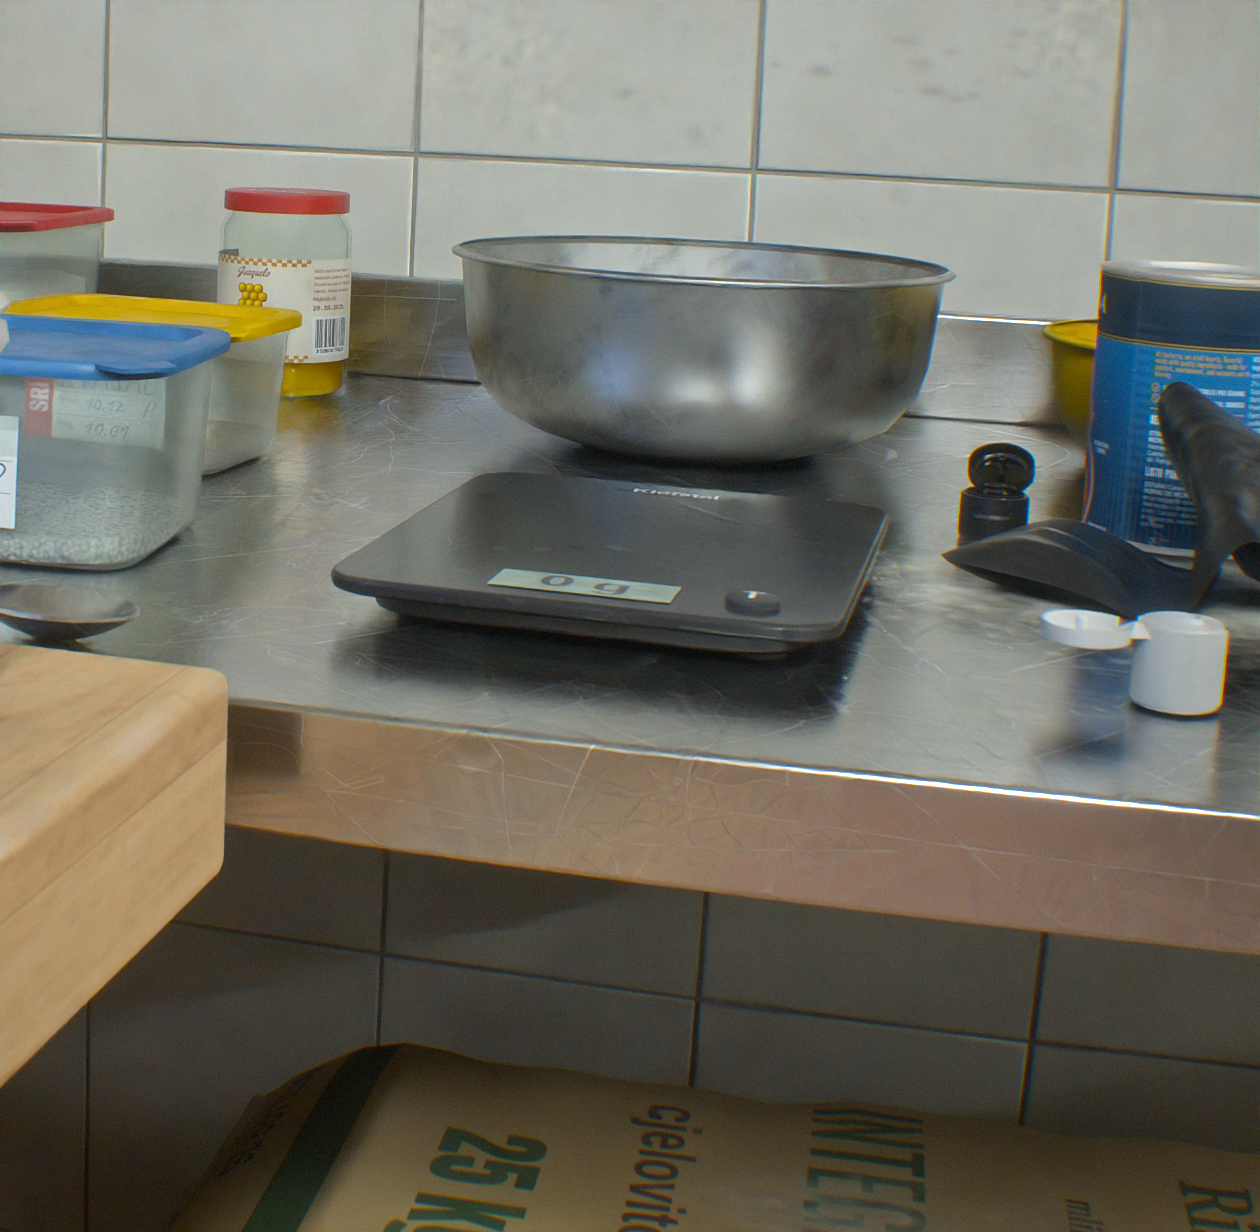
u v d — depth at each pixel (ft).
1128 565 2.670
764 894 1.968
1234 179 3.901
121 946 1.742
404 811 2.059
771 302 3.214
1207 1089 4.101
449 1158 3.273
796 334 3.232
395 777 2.058
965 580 2.701
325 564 2.685
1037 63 3.984
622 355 3.275
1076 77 3.966
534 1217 3.099
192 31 4.467
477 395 4.145
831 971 4.300
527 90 4.276
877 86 4.076
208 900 4.690
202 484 3.171
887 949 4.261
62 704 1.830
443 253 4.366
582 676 2.217
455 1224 3.074
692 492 2.913
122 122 4.535
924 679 2.237
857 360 3.283
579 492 2.888
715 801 1.969
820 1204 3.145
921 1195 3.172
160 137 4.514
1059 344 3.500
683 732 2.033
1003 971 4.197
